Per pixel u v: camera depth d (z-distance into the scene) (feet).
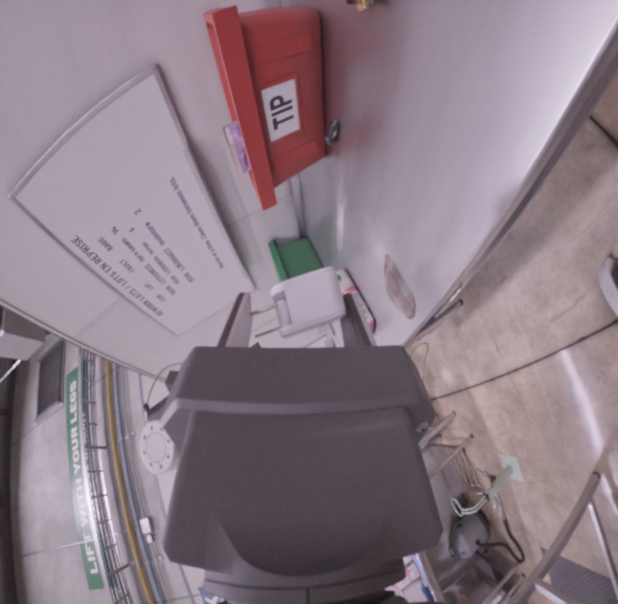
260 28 0.895
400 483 0.176
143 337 3.719
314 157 1.820
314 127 1.600
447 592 5.101
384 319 1.998
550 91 0.296
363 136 1.235
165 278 3.023
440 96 0.638
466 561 5.443
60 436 7.470
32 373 8.851
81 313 2.453
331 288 0.418
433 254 1.072
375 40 0.762
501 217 0.621
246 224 3.234
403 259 1.370
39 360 8.868
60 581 4.563
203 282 3.553
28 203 1.119
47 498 6.104
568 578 1.999
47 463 6.827
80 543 5.556
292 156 1.691
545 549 2.720
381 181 1.267
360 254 2.006
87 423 6.951
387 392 0.240
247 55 0.980
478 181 0.656
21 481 6.159
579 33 0.173
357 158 1.411
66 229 1.583
